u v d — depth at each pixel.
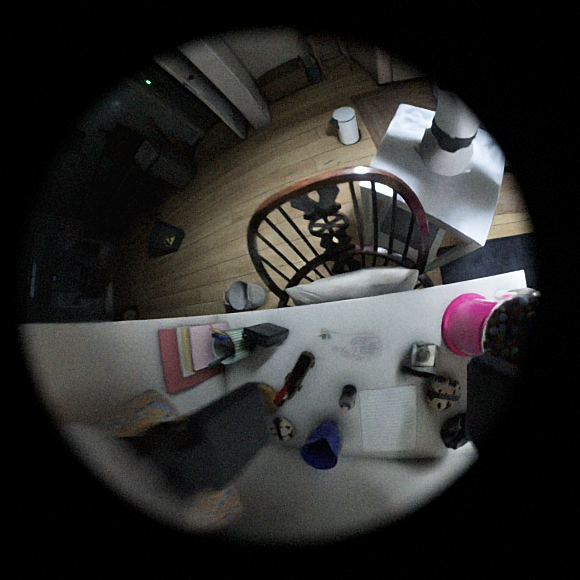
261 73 1.386
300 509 0.236
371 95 1.051
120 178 2.193
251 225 0.384
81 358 0.251
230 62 0.994
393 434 0.337
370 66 0.868
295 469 0.370
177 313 2.128
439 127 0.238
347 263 0.626
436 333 0.323
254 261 0.481
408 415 0.328
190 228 2.098
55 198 2.162
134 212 2.366
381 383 0.375
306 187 0.292
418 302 0.350
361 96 1.100
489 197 0.275
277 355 0.520
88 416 0.224
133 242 3.259
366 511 0.196
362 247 0.509
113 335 0.329
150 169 1.774
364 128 1.114
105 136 1.597
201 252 1.941
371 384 0.387
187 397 0.471
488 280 0.262
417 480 0.226
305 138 1.382
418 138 0.368
